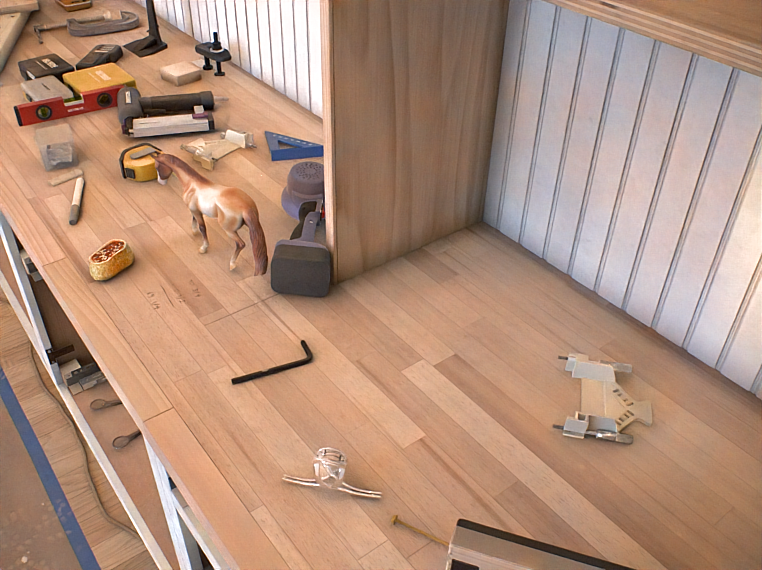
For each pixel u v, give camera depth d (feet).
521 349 3.151
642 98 2.893
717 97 2.626
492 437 2.756
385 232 3.515
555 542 2.401
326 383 2.963
